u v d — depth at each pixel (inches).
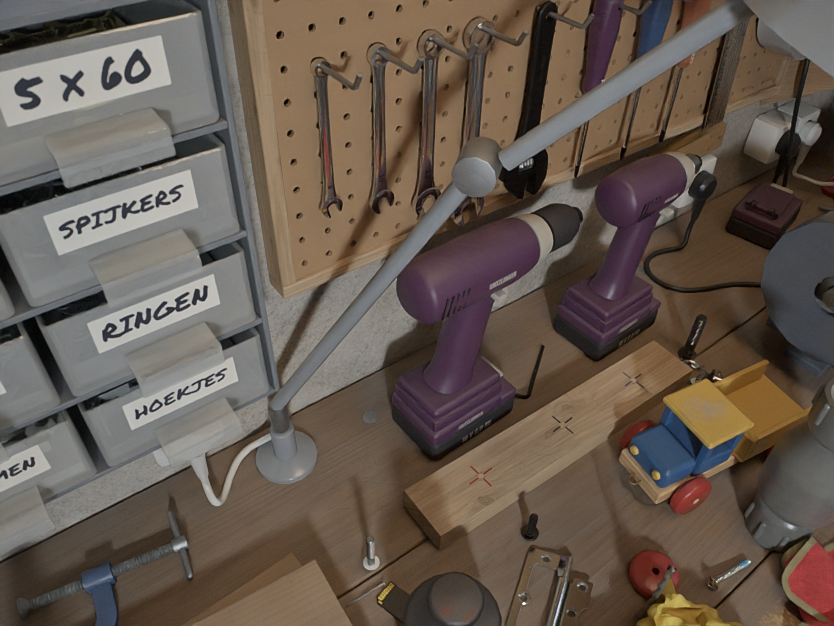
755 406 27.73
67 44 12.77
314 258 23.36
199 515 25.13
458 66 22.39
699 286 35.98
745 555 24.38
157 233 13.62
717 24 12.47
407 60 20.98
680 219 40.73
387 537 24.69
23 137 10.96
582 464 27.31
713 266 37.33
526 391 30.16
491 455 26.21
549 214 24.87
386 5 19.40
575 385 30.49
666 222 40.70
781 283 29.12
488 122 24.81
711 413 24.67
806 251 27.57
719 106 33.51
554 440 26.81
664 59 13.16
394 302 29.03
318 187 21.71
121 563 23.06
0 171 10.94
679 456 24.78
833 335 27.99
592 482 26.67
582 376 30.91
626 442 26.74
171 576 23.29
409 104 22.05
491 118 24.78
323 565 23.80
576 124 14.59
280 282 22.85
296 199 21.44
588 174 32.57
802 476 21.63
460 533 24.53
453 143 24.32
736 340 32.94
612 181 26.63
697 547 24.61
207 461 26.95
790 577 22.86
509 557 24.22
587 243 36.26
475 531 24.97
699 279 36.43
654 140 32.16
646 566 23.45
